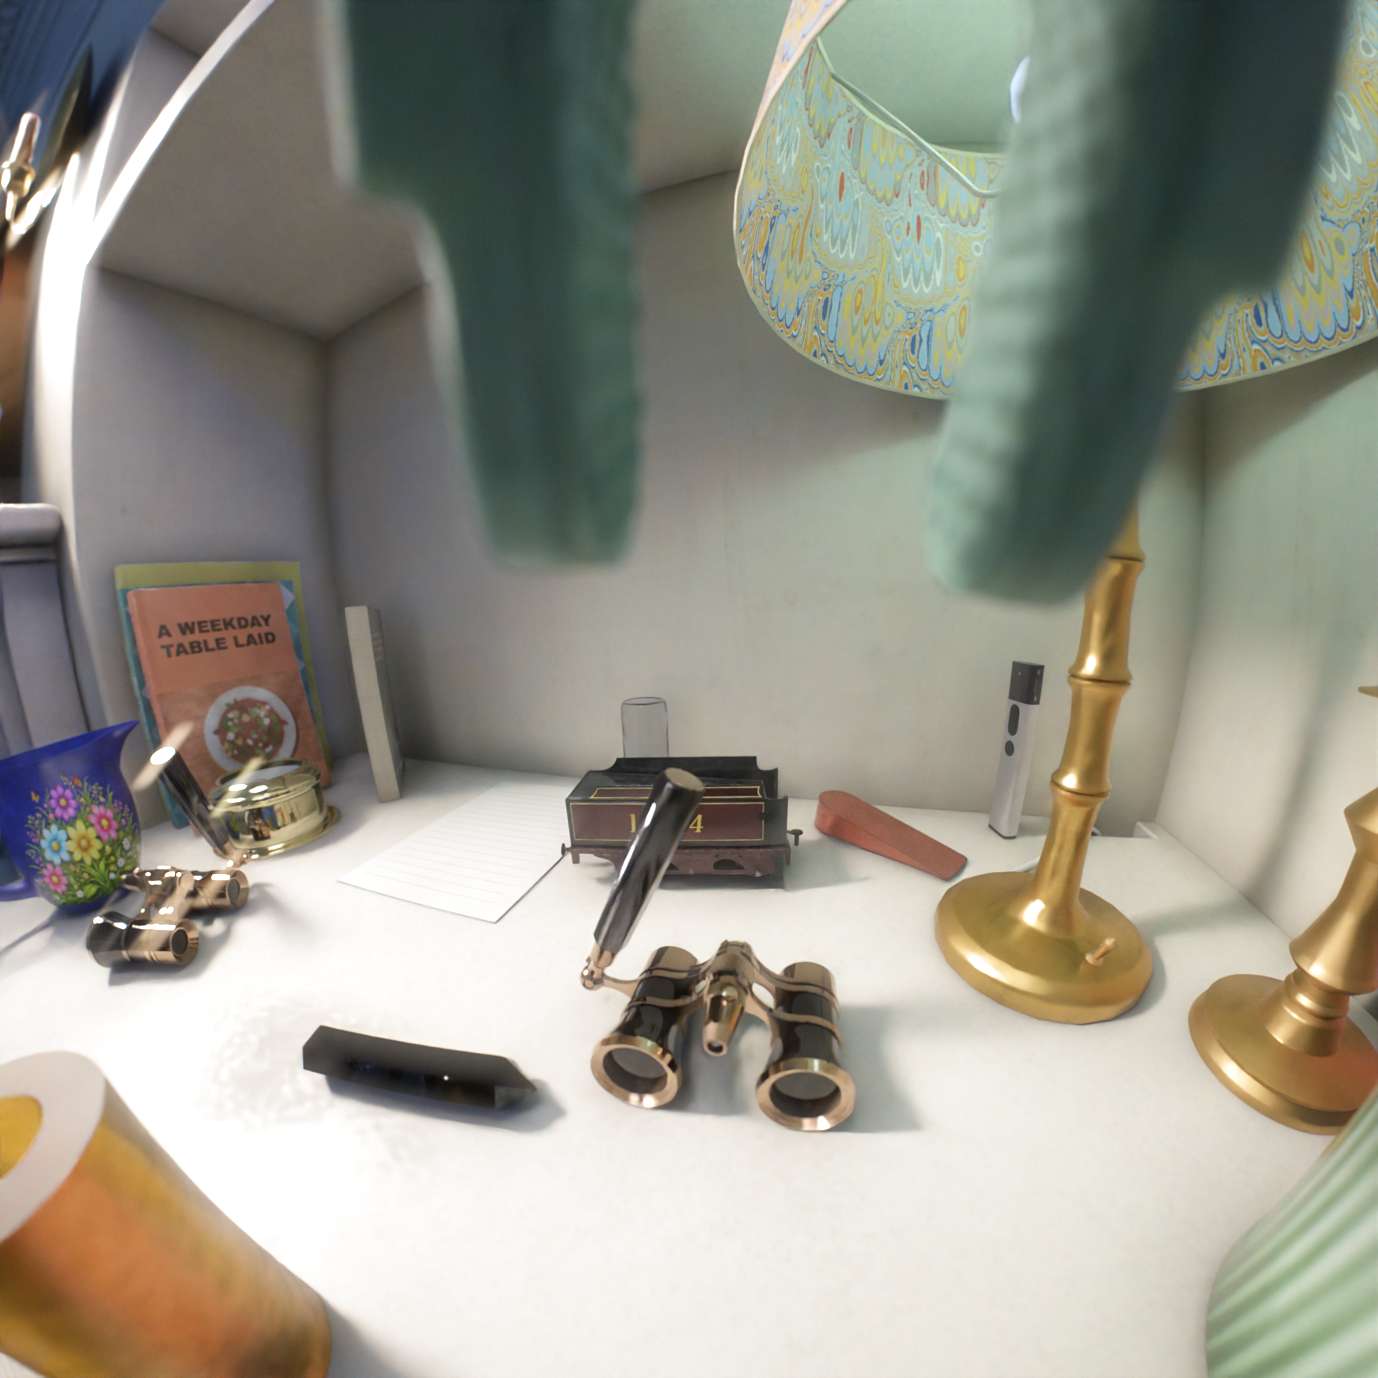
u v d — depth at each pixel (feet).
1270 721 0.705
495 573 1.530
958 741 1.237
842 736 1.332
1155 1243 0.257
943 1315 0.255
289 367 1.385
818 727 1.346
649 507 1.318
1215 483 0.821
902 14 0.450
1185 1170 0.312
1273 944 0.583
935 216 0.736
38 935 0.564
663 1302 0.287
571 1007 0.647
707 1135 0.456
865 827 1.086
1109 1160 0.353
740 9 0.475
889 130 0.623
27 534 0.778
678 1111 0.487
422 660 1.736
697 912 0.881
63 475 0.821
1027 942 0.639
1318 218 0.292
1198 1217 0.262
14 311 0.755
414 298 1.335
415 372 1.416
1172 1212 0.277
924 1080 0.504
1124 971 0.555
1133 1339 0.188
